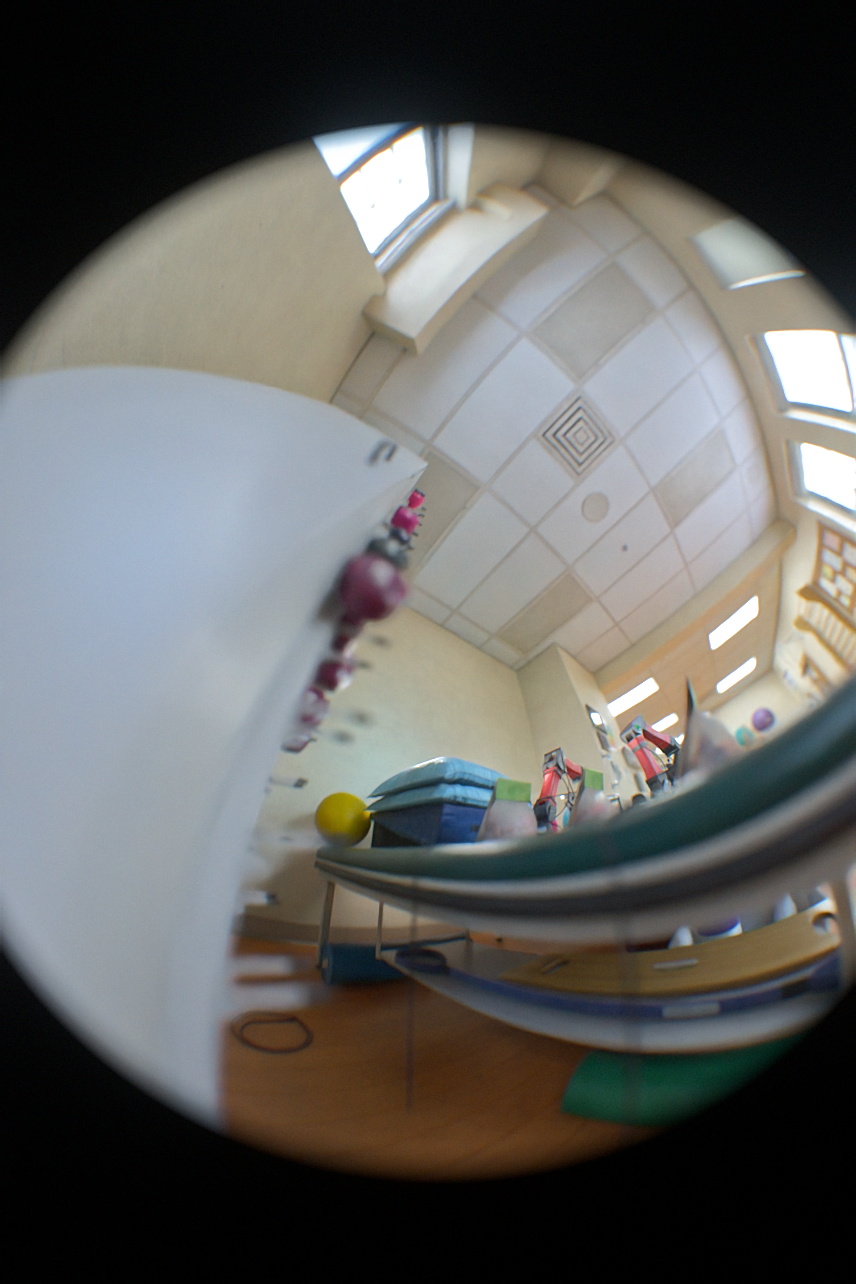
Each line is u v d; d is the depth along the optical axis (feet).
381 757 5.040
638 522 6.457
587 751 6.921
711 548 6.523
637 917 0.381
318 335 2.292
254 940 1.640
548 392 4.278
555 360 3.628
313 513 0.375
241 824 0.345
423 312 2.508
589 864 0.525
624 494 5.917
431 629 9.253
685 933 0.870
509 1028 0.688
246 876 2.266
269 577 0.244
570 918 0.459
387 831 2.916
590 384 3.920
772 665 10.972
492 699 8.955
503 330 3.237
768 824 0.218
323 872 2.319
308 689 1.441
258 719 0.495
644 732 2.928
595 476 5.700
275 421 0.594
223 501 0.252
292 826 3.178
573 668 9.874
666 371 3.038
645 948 1.151
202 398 0.395
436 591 8.724
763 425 2.704
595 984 0.618
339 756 4.486
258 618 0.297
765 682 11.604
